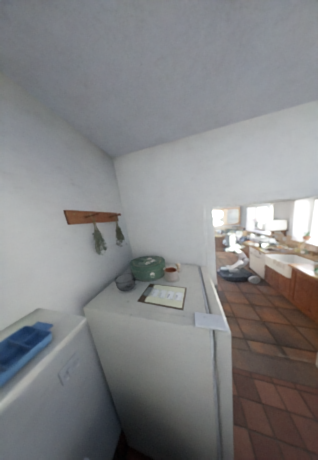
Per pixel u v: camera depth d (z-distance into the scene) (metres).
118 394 0.640
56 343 0.283
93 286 0.655
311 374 1.028
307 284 1.470
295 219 2.258
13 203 0.385
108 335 0.539
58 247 0.502
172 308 0.490
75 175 0.614
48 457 0.411
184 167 0.824
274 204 2.733
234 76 0.458
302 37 0.369
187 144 0.787
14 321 0.363
